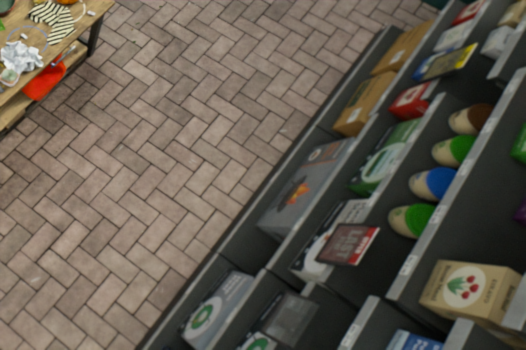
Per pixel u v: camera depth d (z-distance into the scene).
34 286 2.351
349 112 2.528
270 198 2.410
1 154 2.660
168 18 3.077
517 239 1.241
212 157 2.653
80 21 2.174
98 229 2.475
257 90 2.842
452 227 1.255
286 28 3.043
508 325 0.886
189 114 2.771
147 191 2.566
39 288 2.349
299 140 2.612
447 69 1.863
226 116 2.765
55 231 2.470
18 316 2.290
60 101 2.808
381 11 3.105
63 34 2.134
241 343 1.728
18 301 2.320
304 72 2.899
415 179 1.599
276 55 2.952
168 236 2.463
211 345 1.754
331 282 1.485
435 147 1.667
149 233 2.466
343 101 2.656
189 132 2.721
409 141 1.716
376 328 1.196
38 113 2.773
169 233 2.470
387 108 2.201
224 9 3.116
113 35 3.018
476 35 2.011
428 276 1.200
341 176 2.017
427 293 1.168
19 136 2.709
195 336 1.933
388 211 1.585
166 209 2.522
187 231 2.471
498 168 1.328
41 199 2.548
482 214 1.270
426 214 1.480
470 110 1.640
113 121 2.750
